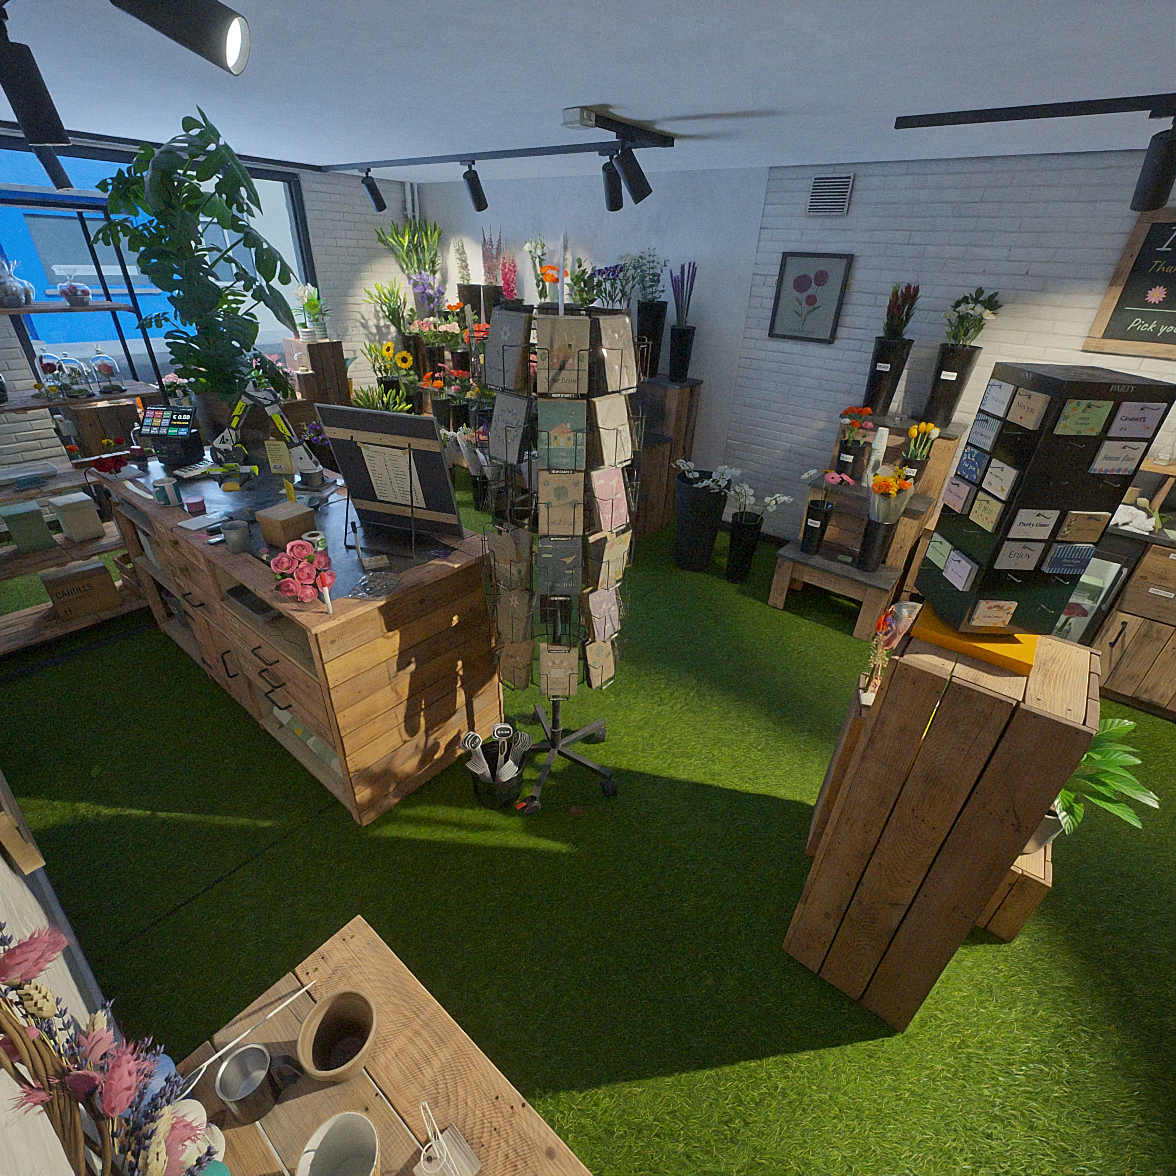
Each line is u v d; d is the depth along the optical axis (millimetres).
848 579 3217
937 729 1223
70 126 3248
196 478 2593
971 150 2776
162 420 2691
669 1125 1433
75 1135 411
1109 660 2852
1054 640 1310
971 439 1194
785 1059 1553
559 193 4440
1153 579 2633
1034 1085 1531
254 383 2334
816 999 1693
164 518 2227
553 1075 1503
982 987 1740
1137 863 2120
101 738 2444
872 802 1390
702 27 1461
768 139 2741
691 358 4266
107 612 3072
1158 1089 1529
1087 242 2785
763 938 1840
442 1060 932
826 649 3224
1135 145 2517
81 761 2333
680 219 3943
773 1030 1611
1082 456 1035
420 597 1942
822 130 2508
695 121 2452
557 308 1698
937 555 1296
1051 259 2885
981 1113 1467
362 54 1789
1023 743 1126
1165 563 2587
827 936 1650
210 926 1794
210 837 2071
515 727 2612
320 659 1741
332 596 1784
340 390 4913
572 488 1610
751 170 3565
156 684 2746
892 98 1991
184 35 1061
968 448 1200
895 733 1287
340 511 2353
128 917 1809
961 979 1743
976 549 1176
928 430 3148
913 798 1319
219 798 2208
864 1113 1462
